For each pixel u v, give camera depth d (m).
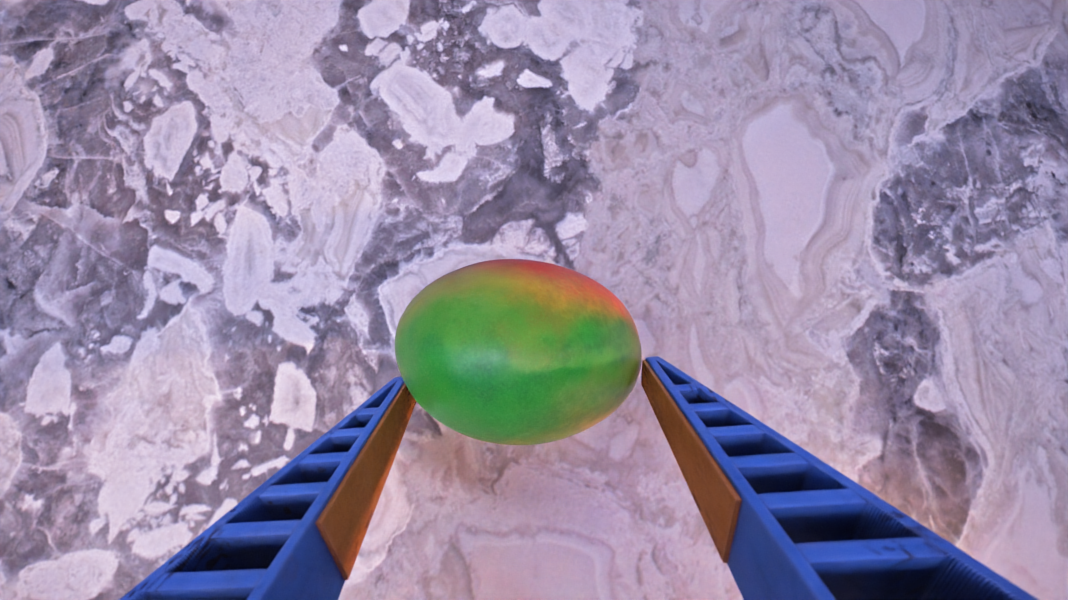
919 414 0.165
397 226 0.173
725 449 0.078
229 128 0.178
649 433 0.162
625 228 0.174
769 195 0.178
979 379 0.168
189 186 0.174
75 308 0.166
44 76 0.180
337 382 0.163
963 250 0.176
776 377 0.166
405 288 0.169
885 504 0.057
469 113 0.181
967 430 0.165
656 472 0.160
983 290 0.173
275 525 0.066
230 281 0.168
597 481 0.159
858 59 0.188
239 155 0.176
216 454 0.159
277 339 0.165
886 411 0.165
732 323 0.169
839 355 0.168
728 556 0.068
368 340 0.166
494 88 0.183
